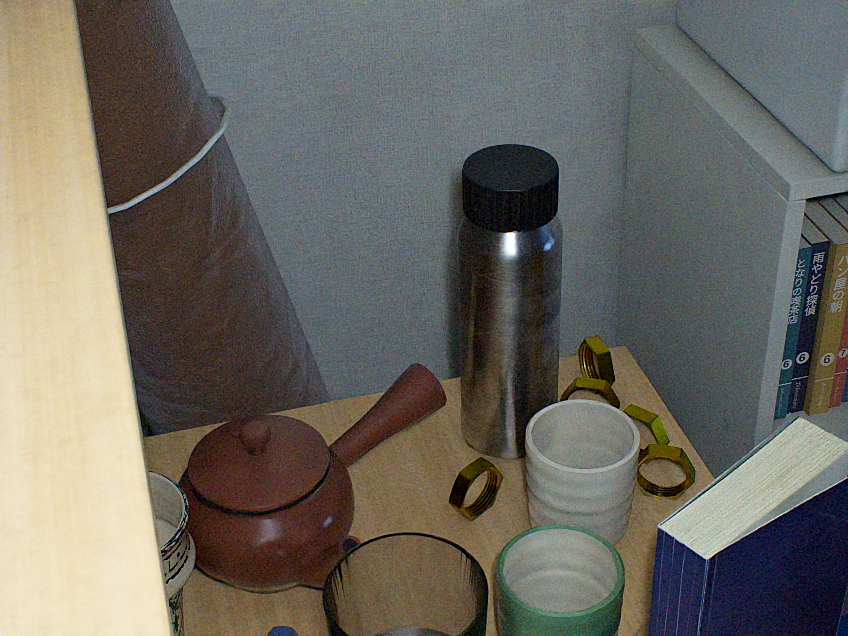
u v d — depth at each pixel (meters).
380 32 1.194
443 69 1.230
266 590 0.820
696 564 0.605
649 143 1.246
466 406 0.918
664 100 1.195
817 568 0.668
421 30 1.203
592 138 1.314
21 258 0.325
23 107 0.392
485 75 1.245
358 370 1.395
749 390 1.129
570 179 1.333
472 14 1.208
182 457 0.936
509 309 0.850
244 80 1.185
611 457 0.854
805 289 1.107
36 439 0.270
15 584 0.238
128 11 0.888
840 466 0.656
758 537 0.617
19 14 0.449
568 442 0.859
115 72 0.894
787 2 1.014
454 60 1.228
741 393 1.146
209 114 0.981
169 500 0.755
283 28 1.168
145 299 0.993
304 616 0.815
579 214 1.359
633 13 1.250
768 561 0.634
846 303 1.123
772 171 1.020
